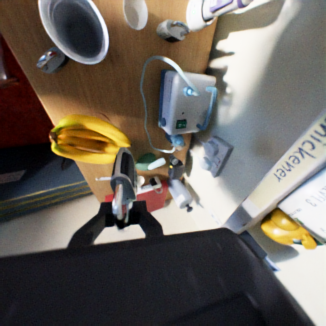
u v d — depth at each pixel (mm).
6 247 588
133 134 414
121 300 52
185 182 747
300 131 234
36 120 914
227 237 93
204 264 72
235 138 366
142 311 50
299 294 297
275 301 60
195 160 592
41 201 678
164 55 315
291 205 127
